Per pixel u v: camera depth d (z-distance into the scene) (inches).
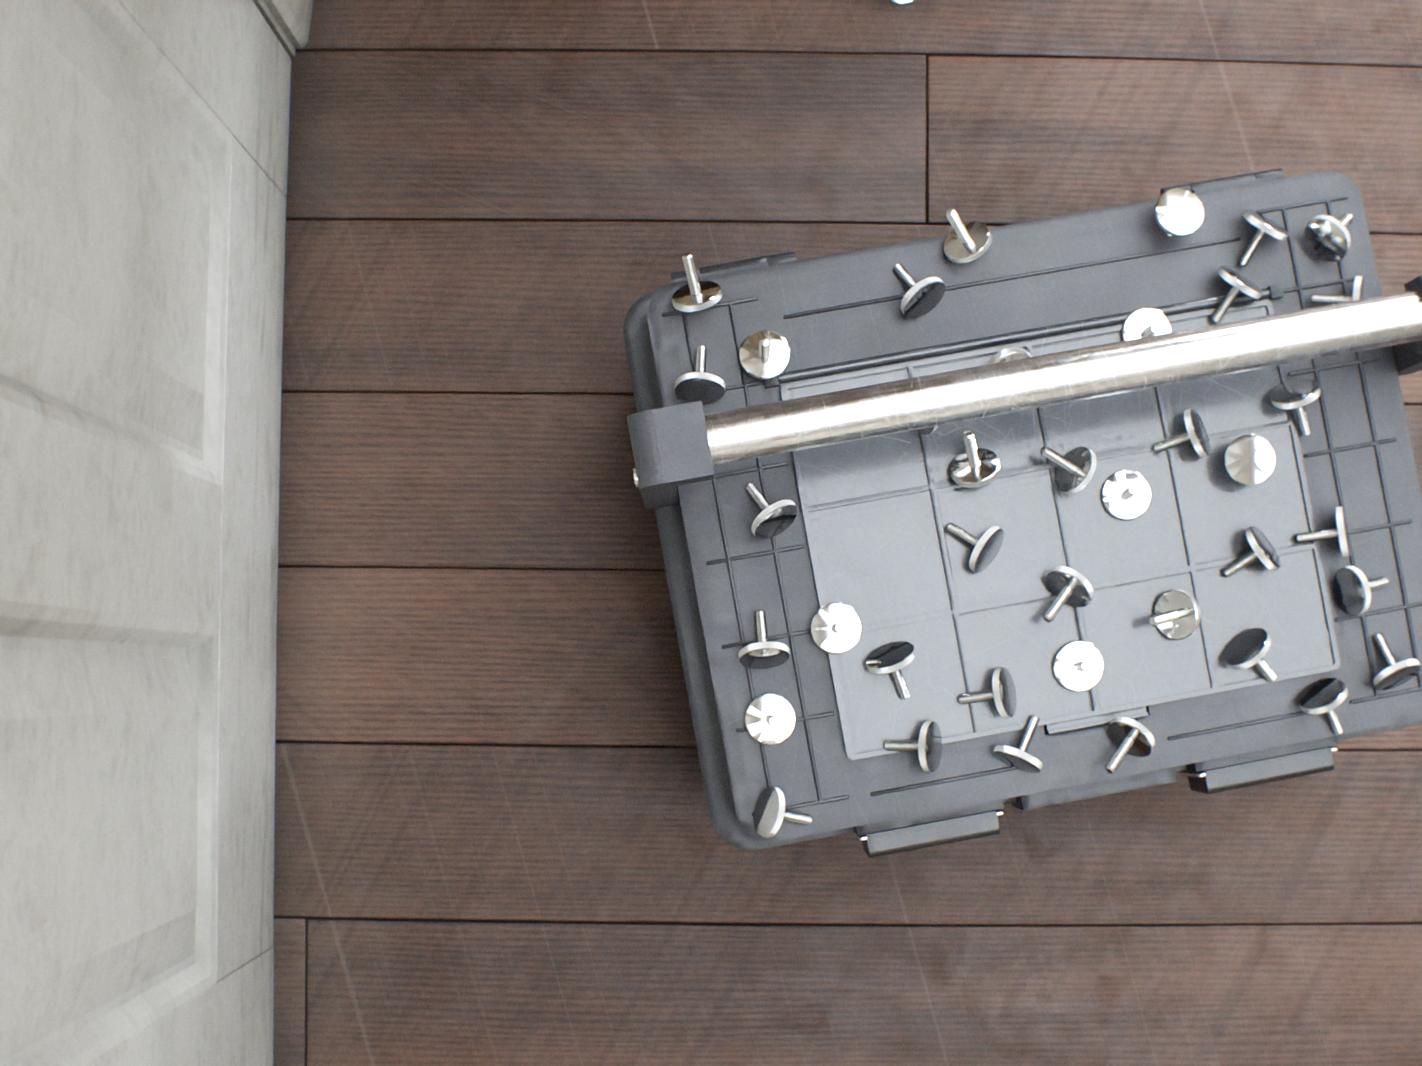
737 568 59.11
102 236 50.70
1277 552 58.91
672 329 59.40
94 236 50.01
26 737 45.26
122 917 53.01
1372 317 53.76
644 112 73.19
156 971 57.58
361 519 72.55
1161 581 58.99
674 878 72.04
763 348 58.04
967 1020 71.86
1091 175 73.13
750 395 59.32
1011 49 73.32
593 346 72.83
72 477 48.01
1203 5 73.41
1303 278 59.50
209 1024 61.83
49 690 47.35
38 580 45.54
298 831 72.08
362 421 72.70
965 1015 71.86
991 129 73.19
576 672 72.34
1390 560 59.16
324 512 72.56
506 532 72.54
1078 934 71.99
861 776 58.86
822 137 73.16
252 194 67.07
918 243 59.52
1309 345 53.79
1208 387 59.23
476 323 72.86
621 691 72.32
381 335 72.83
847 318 59.42
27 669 46.06
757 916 71.99
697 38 73.31
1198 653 58.90
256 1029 68.58
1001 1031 71.84
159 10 54.81
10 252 43.78
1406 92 73.29
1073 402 59.20
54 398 47.92
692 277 58.53
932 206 73.07
